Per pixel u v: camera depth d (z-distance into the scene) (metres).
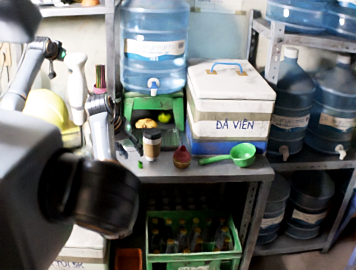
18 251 0.458
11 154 0.445
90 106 0.922
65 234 0.581
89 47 1.524
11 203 0.416
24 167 0.436
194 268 1.446
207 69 1.335
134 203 0.510
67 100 1.636
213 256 1.416
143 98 1.357
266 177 1.189
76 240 1.356
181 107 1.385
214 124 1.192
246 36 1.560
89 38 1.504
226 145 1.235
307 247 1.815
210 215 1.669
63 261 1.388
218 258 1.425
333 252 1.861
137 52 1.247
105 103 0.922
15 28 0.463
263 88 1.191
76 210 0.465
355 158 1.565
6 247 0.464
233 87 1.179
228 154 1.254
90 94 1.339
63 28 1.468
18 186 0.424
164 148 1.273
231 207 2.041
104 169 0.486
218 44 1.570
